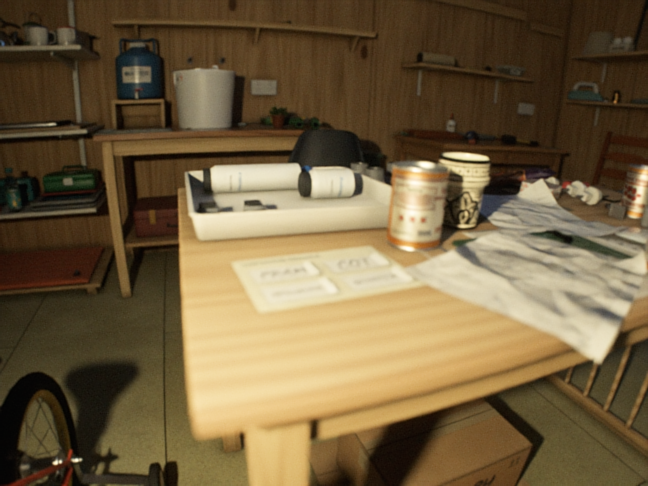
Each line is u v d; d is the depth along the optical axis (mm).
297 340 318
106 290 1937
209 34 2130
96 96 2051
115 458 982
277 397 253
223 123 1920
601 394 1261
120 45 1876
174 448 1039
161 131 1672
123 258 1814
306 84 2405
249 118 2370
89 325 1616
